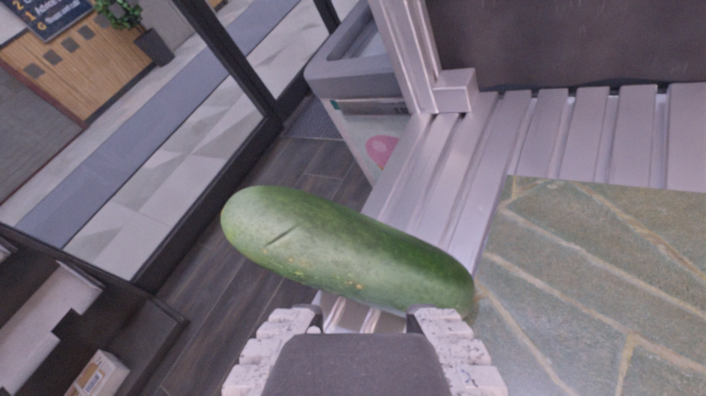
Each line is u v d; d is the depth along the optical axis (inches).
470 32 13.73
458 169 13.26
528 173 11.83
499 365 8.64
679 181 9.61
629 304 8.30
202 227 77.34
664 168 10.10
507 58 14.19
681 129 10.52
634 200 9.76
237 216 7.25
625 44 11.75
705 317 7.58
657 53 11.38
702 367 7.11
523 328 8.93
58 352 57.32
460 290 8.56
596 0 10.94
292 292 56.23
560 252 9.72
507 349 8.78
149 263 69.34
